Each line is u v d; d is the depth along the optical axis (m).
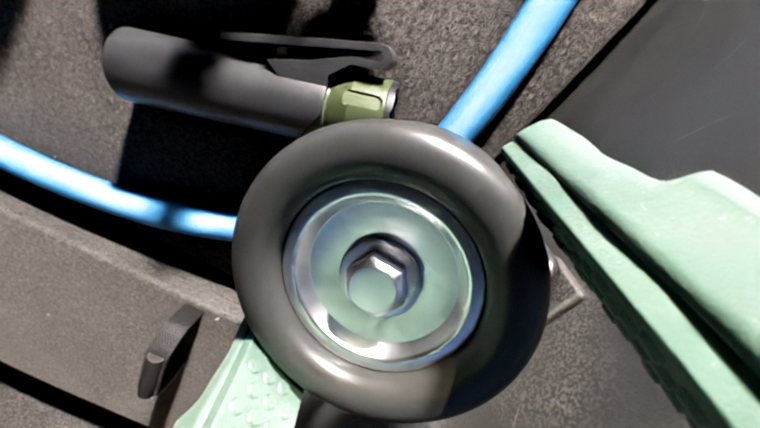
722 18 0.118
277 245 0.064
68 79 0.199
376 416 0.065
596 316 0.094
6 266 0.239
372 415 0.066
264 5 0.170
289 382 0.072
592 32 0.158
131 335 0.255
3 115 0.215
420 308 0.066
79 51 0.191
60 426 0.341
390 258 0.062
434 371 0.063
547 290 0.051
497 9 0.159
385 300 0.060
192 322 0.222
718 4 0.123
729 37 0.111
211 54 0.154
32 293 0.248
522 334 0.053
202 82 0.153
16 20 0.187
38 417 0.338
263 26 0.174
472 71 0.172
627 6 0.152
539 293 0.051
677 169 0.100
